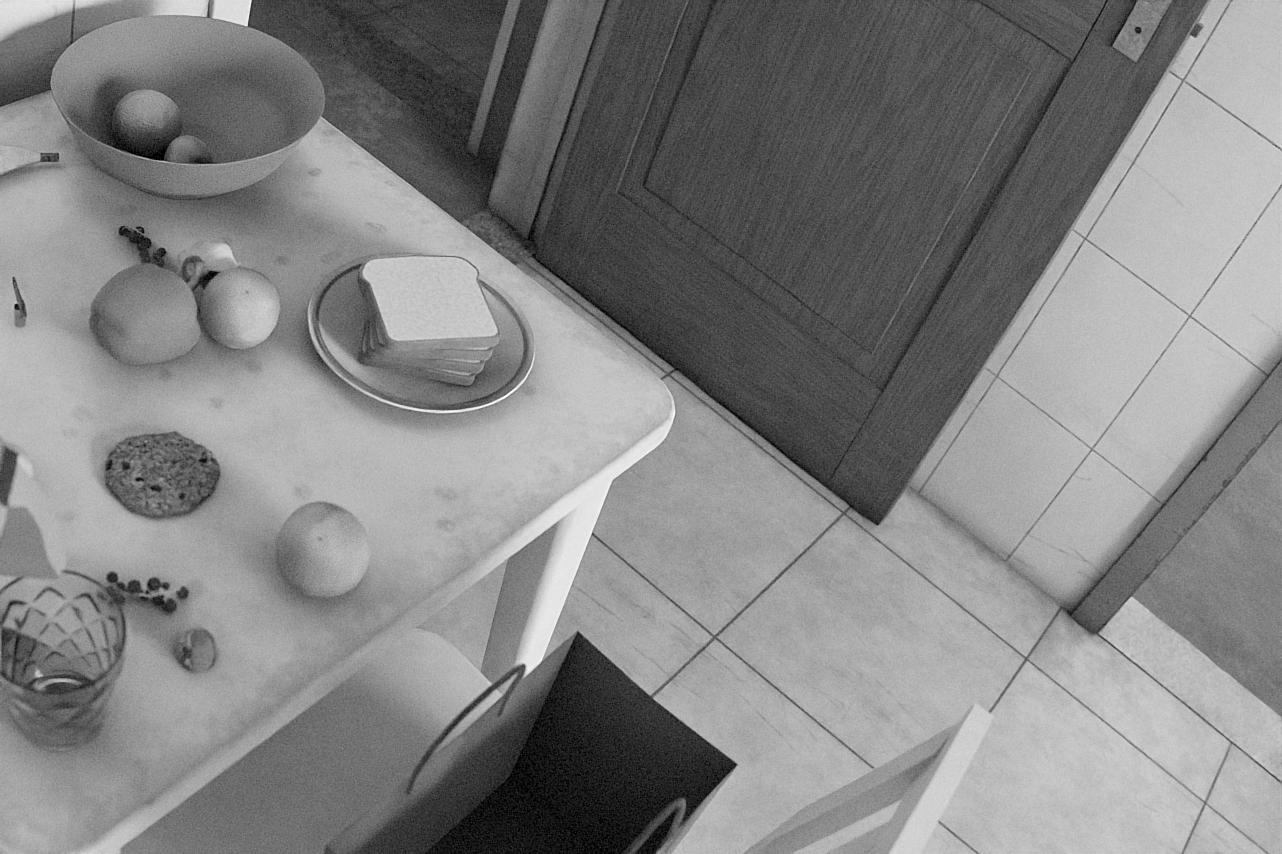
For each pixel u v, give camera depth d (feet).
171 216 3.659
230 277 3.262
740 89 6.456
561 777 3.545
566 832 3.646
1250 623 7.620
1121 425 6.477
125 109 3.675
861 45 5.934
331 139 4.167
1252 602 7.776
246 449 3.144
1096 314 6.308
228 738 2.582
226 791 3.401
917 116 5.921
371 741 3.669
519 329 3.708
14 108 3.786
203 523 2.945
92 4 3.927
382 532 3.103
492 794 3.660
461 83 9.095
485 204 8.141
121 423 3.068
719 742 5.814
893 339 6.560
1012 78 5.544
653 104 6.842
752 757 5.809
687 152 6.833
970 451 7.135
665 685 5.951
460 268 3.621
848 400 6.885
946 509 7.406
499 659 4.541
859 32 5.909
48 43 3.878
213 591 2.824
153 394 3.168
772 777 5.762
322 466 3.186
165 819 3.278
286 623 2.831
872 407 6.808
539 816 3.657
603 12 6.904
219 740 2.572
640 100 6.864
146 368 3.220
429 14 9.690
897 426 6.758
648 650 6.066
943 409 6.534
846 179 6.311
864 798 2.885
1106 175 5.960
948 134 5.863
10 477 2.034
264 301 3.279
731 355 7.250
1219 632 7.462
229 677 2.685
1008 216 5.851
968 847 5.795
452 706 3.844
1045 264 5.837
